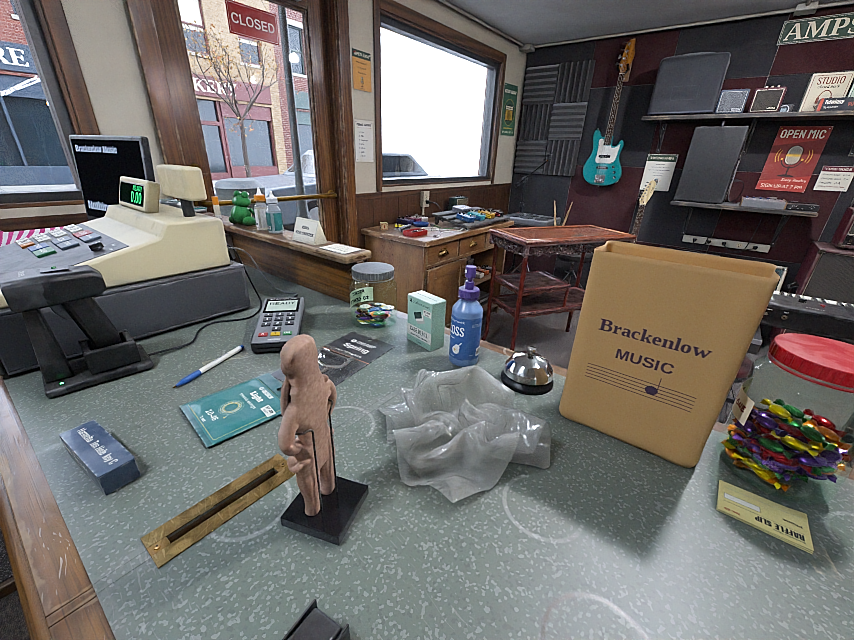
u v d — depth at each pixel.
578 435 0.495
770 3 2.300
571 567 0.334
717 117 2.570
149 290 0.682
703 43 2.712
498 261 3.131
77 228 0.776
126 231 0.741
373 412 0.526
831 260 2.322
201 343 0.695
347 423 0.503
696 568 0.337
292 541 0.348
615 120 3.184
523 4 2.445
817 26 2.368
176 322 0.733
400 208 2.693
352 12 1.979
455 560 0.337
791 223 2.717
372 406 0.538
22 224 1.257
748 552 0.353
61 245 0.689
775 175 2.689
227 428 0.474
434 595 0.309
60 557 0.330
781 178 2.675
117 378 0.582
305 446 0.326
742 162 2.778
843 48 2.335
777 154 2.651
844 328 1.236
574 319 3.220
